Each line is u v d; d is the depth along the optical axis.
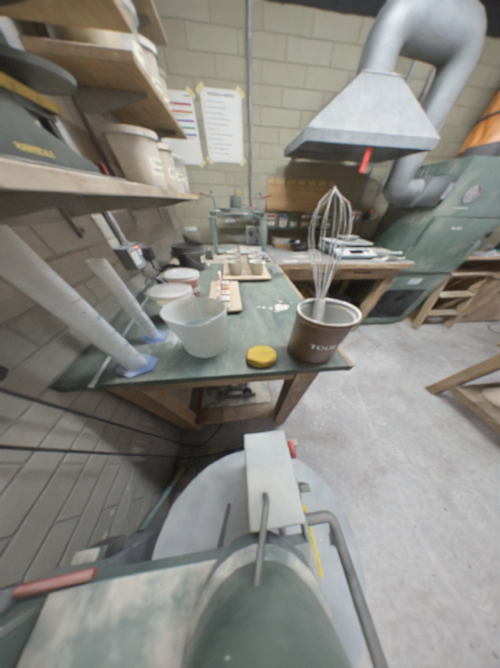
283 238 1.431
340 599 0.325
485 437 1.048
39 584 0.218
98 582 0.228
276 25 0.774
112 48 0.358
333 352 0.388
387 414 1.146
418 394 1.276
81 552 0.317
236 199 1.146
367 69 0.712
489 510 0.794
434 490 0.845
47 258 0.369
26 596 0.230
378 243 1.523
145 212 0.817
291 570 0.186
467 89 0.974
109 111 0.589
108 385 0.362
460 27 0.671
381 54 0.679
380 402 1.215
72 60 0.371
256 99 0.925
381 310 1.797
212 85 0.878
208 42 0.788
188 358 0.420
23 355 0.313
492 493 0.842
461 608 0.597
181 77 0.851
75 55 0.360
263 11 0.747
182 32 0.764
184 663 0.122
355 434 1.041
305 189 1.245
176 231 1.249
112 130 0.454
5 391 0.243
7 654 0.182
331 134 0.746
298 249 1.336
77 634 0.200
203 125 0.976
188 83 0.866
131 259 0.601
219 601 0.153
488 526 0.754
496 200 1.063
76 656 0.190
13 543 0.278
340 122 0.731
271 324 0.547
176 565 0.242
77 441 0.395
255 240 1.361
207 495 0.433
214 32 0.772
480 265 1.764
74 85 0.247
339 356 0.440
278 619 0.120
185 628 0.205
